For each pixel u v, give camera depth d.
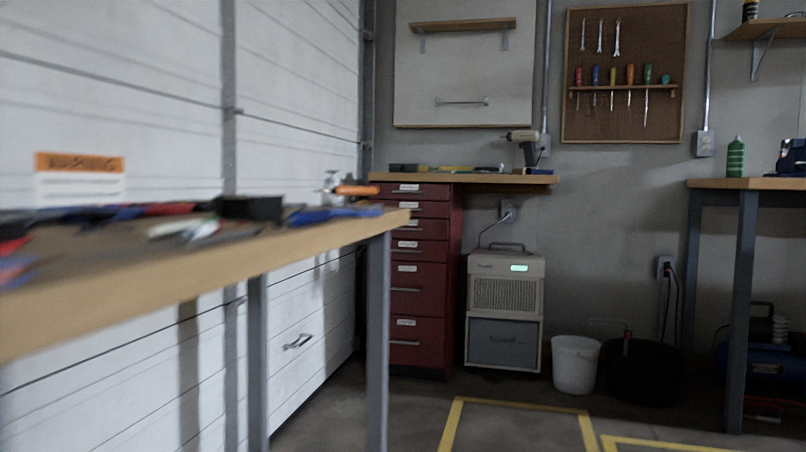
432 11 2.588
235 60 1.453
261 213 0.747
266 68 1.637
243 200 0.807
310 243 0.651
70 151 0.938
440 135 2.684
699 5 2.373
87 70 0.967
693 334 2.486
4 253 0.397
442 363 2.285
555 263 2.605
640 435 1.862
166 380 1.222
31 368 0.878
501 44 2.526
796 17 2.070
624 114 2.457
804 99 2.308
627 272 2.532
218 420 1.440
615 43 2.442
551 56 2.533
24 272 0.327
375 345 1.211
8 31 0.817
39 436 0.898
